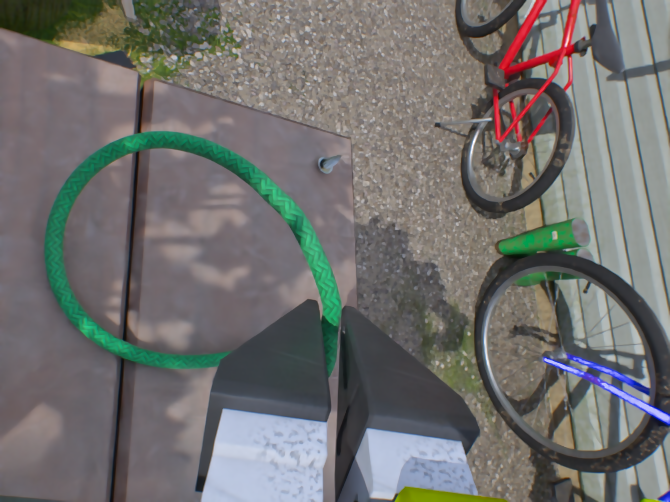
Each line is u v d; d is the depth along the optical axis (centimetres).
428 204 166.4
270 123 26.4
